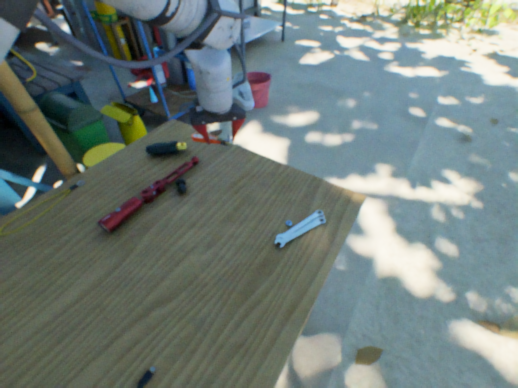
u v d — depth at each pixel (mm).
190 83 2499
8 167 2036
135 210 715
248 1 4800
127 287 587
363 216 1769
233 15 374
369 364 1170
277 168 870
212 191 793
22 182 1543
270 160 898
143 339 517
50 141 1556
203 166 870
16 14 151
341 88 3071
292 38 4258
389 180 2015
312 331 1277
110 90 2926
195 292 581
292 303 568
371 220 1747
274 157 2183
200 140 728
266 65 3501
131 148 929
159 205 751
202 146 945
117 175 833
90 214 725
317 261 638
